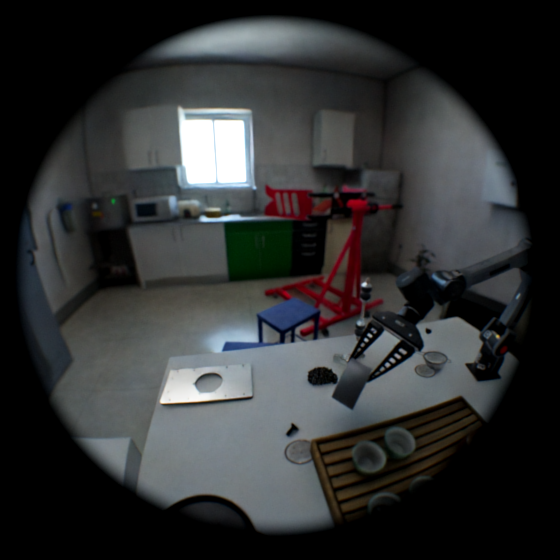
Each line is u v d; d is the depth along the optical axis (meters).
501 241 1.738
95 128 2.493
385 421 0.475
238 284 3.033
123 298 2.662
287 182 3.212
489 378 0.594
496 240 1.787
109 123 2.512
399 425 0.467
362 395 0.596
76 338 1.907
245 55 2.357
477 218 1.959
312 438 0.490
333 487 0.360
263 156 3.033
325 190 3.187
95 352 1.754
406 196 2.903
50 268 1.991
